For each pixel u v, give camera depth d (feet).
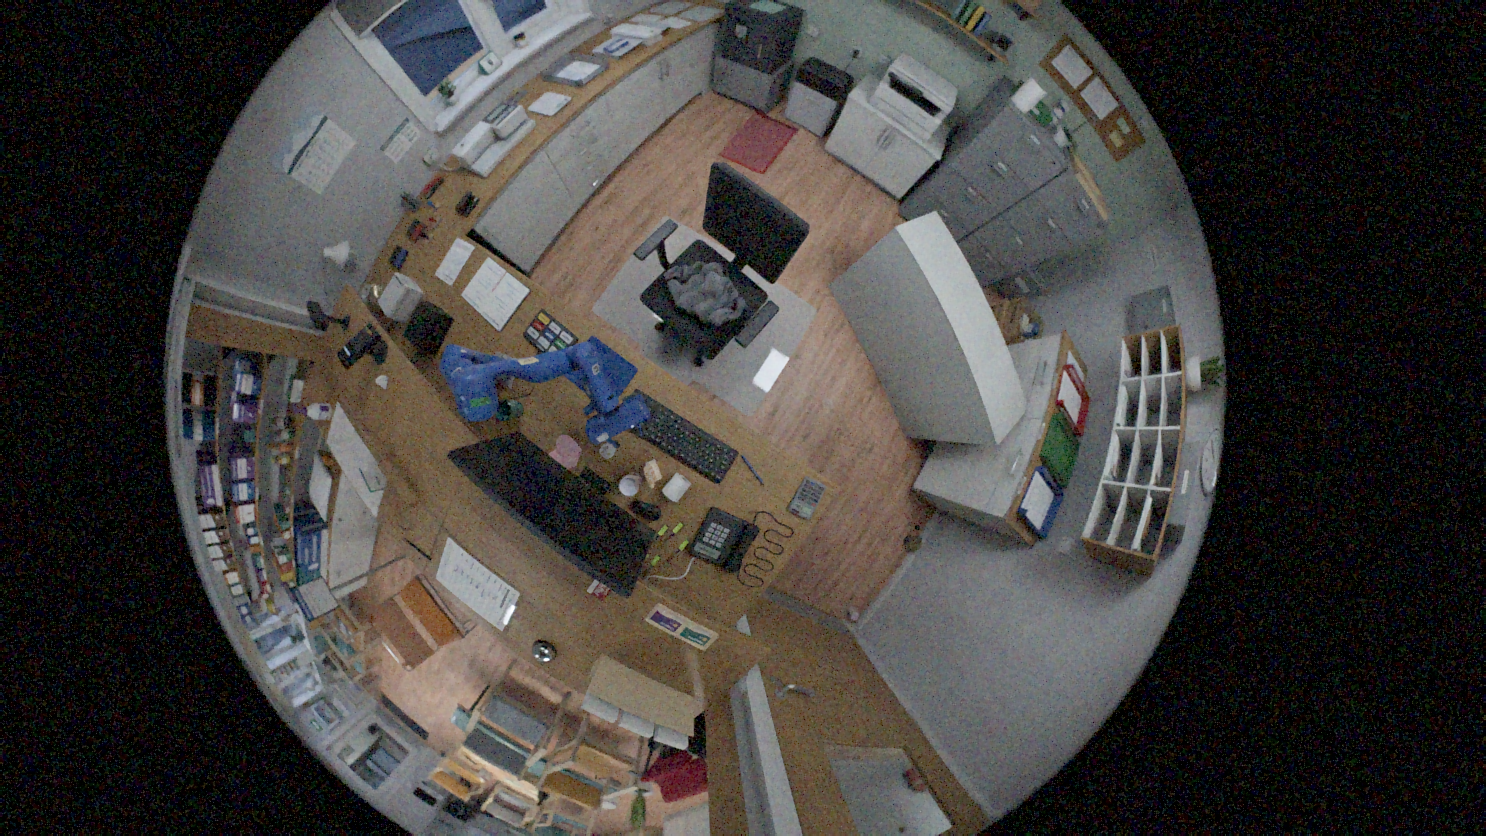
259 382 1.856
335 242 2.865
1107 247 2.867
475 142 3.547
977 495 4.026
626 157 6.533
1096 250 3.287
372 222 3.401
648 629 2.493
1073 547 2.287
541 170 4.510
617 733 5.578
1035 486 3.130
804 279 6.338
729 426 3.732
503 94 3.963
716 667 2.462
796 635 4.278
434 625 4.373
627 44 4.041
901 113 4.240
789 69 5.531
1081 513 2.438
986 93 3.048
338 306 2.694
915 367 4.912
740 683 2.617
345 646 4.091
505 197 4.246
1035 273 4.819
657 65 4.580
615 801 4.359
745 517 3.663
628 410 2.993
